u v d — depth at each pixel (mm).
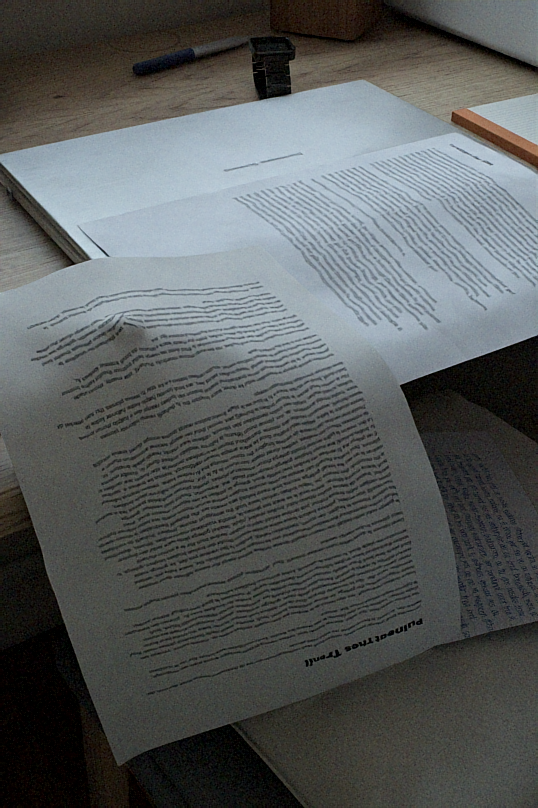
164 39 1030
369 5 1045
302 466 555
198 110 878
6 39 998
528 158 794
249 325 575
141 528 539
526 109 862
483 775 580
